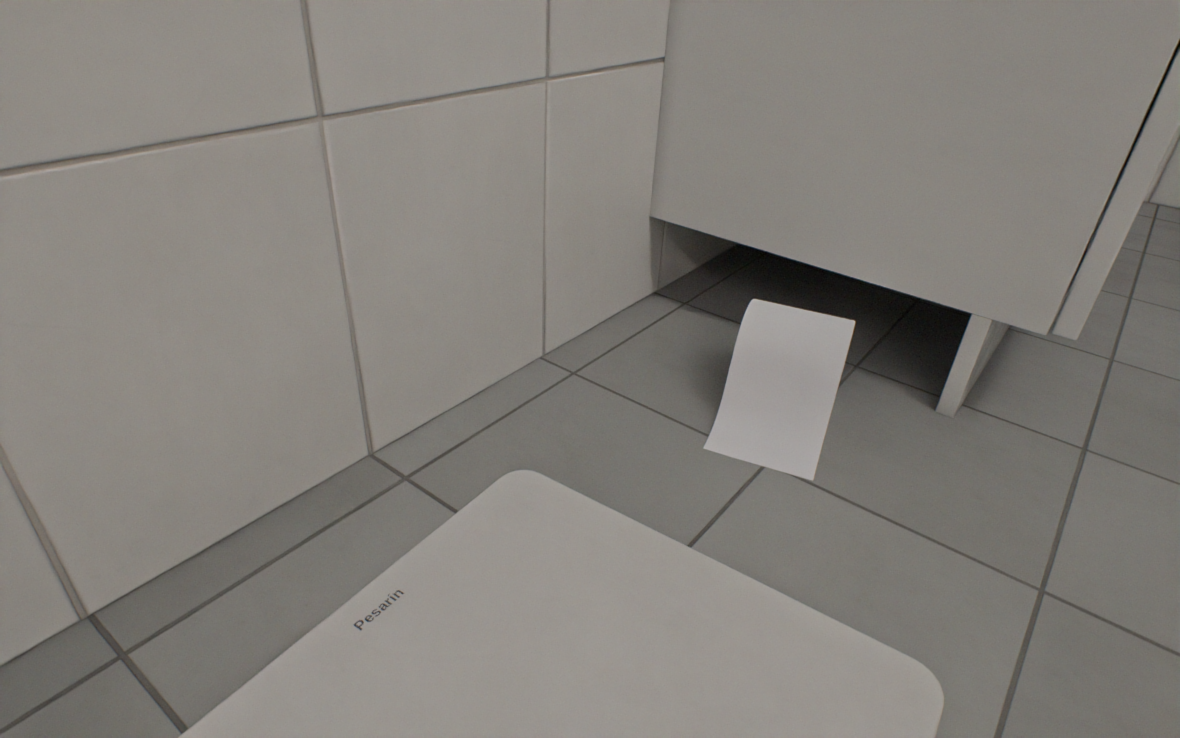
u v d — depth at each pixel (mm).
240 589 439
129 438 396
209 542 464
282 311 444
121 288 365
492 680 369
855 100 581
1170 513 542
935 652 426
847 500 537
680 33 650
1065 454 600
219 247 398
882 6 542
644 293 806
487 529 460
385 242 489
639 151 694
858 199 611
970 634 438
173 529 439
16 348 337
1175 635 445
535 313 655
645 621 405
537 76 546
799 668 384
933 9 523
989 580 476
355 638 386
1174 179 1188
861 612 448
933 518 525
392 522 494
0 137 304
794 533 505
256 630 415
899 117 566
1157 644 438
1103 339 782
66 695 376
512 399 628
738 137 656
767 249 683
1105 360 742
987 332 591
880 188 596
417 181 492
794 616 413
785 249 671
